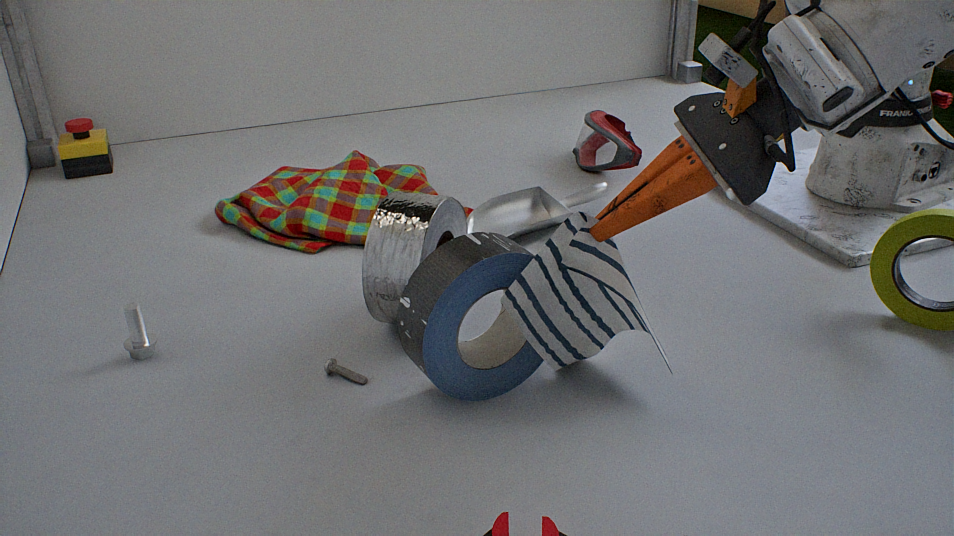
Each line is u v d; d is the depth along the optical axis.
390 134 1.446
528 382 0.775
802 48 0.566
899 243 0.829
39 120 1.333
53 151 1.333
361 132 1.459
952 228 0.792
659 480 0.653
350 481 0.659
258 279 0.971
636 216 0.681
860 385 0.760
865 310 0.879
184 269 0.998
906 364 0.788
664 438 0.699
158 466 0.680
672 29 1.712
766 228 1.068
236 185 1.242
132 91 1.402
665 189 0.661
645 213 0.678
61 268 1.007
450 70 1.591
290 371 0.799
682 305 0.897
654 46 1.730
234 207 1.083
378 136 1.437
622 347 0.825
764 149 0.625
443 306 0.682
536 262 0.693
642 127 1.452
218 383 0.784
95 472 0.675
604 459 0.676
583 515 0.621
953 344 0.817
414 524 0.616
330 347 0.836
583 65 1.689
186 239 1.074
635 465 0.669
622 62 1.719
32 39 1.315
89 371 0.806
